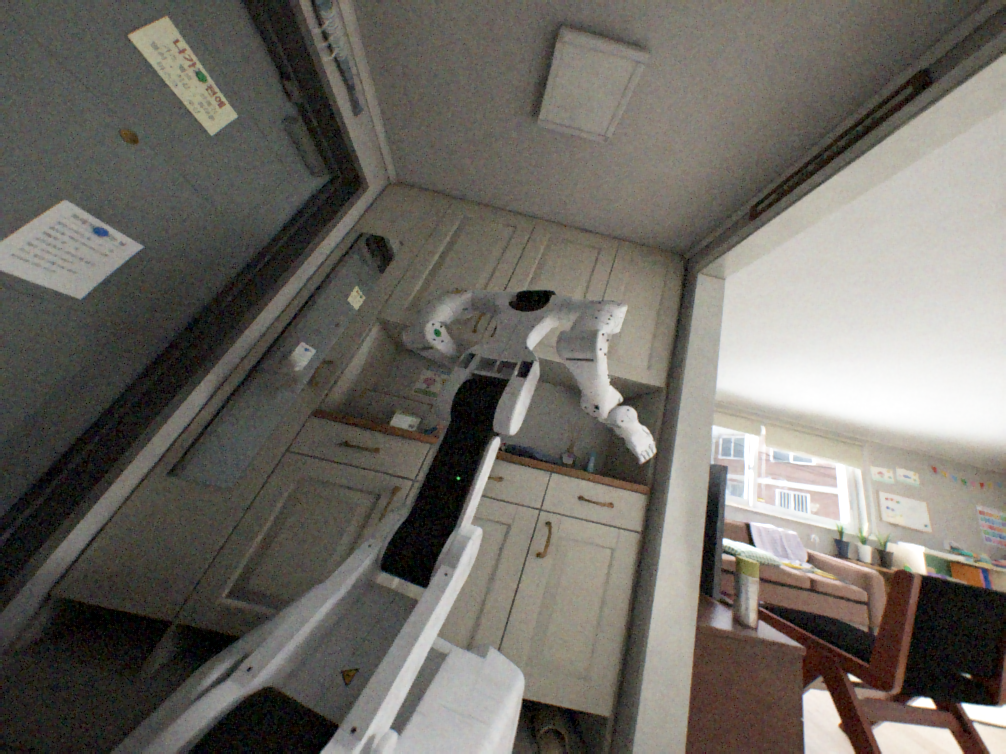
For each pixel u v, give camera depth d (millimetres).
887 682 849
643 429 930
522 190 1317
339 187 1199
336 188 1196
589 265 1353
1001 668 914
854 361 2032
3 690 635
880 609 2171
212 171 802
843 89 787
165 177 716
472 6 796
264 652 406
